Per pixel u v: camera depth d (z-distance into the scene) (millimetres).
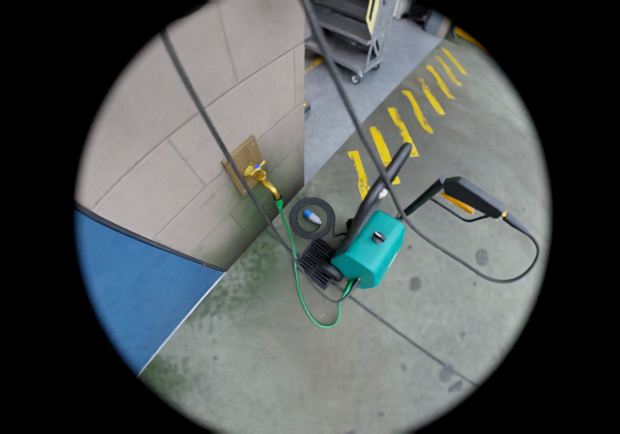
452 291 1197
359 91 1822
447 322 1129
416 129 1675
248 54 474
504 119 1824
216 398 947
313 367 1031
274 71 582
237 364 1020
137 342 791
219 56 418
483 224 1373
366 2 1520
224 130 572
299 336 1088
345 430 910
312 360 1044
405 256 1272
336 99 1767
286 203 1349
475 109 1835
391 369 1034
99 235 417
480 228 1360
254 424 907
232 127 590
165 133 429
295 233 1303
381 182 447
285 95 695
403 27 2414
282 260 1237
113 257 485
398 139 1622
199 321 1091
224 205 794
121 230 463
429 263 1259
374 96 1805
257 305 1139
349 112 335
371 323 1123
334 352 1063
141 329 772
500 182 1518
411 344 1084
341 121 1669
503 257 1285
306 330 1100
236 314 1116
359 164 1515
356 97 1788
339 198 1406
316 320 1121
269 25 462
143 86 329
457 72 2068
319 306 1149
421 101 1817
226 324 1094
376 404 965
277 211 1302
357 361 1048
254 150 715
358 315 1137
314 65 1951
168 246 654
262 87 586
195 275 924
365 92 1821
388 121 1692
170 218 594
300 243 1280
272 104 670
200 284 1019
